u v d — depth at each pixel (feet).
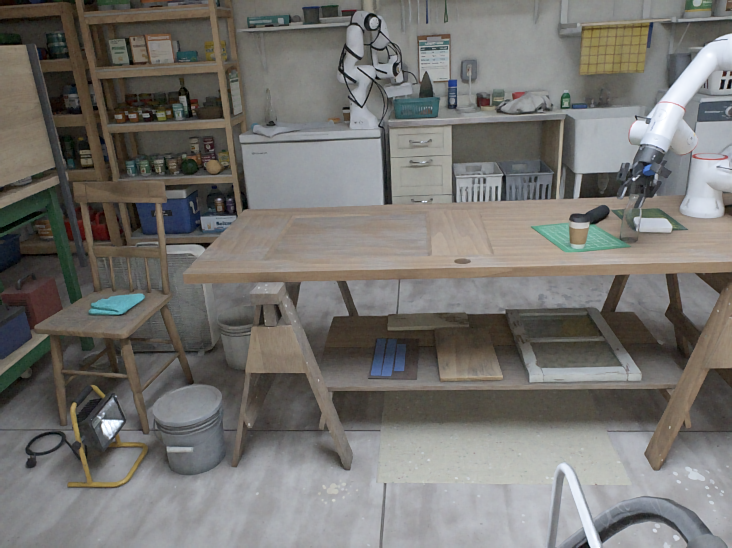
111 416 6.967
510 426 7.518
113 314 7.714
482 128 14.401
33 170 8.423
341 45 13.957
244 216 8.309
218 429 7.050
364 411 7.997
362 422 7.772
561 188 14.160
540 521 6.055
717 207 7.213
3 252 13.960
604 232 6.908
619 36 12.252
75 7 13.081
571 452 6.999
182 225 14.600
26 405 8.596
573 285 11.457
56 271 13.823
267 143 13.034
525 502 6.308
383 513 6.293
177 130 15.001
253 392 7.164
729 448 6.915
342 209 8.363
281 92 14.459
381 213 8.115
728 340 5.970
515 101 12.399
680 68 12.667
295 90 14.416
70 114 13.653
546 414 7.708
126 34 14.244
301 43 14.010
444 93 14.172
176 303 9.440
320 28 13.856
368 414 7.928
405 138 12.782
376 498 6.484
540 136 14.364
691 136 5.990
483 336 7.877
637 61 12.413
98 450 6.786
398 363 7.435
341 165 13.052
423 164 12.931
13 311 8.449
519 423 7.565
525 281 11.765
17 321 8.479
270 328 6.294
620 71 12.540
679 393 6.472
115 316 7.705
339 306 11.158
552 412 7.741
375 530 6.066
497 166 13.685
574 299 10.874
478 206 8.121
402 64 14.007
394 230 7.446
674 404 6.520
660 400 7.857
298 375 8.948
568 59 13.686
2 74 7.838
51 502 6.707
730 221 7.048
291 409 8.135
